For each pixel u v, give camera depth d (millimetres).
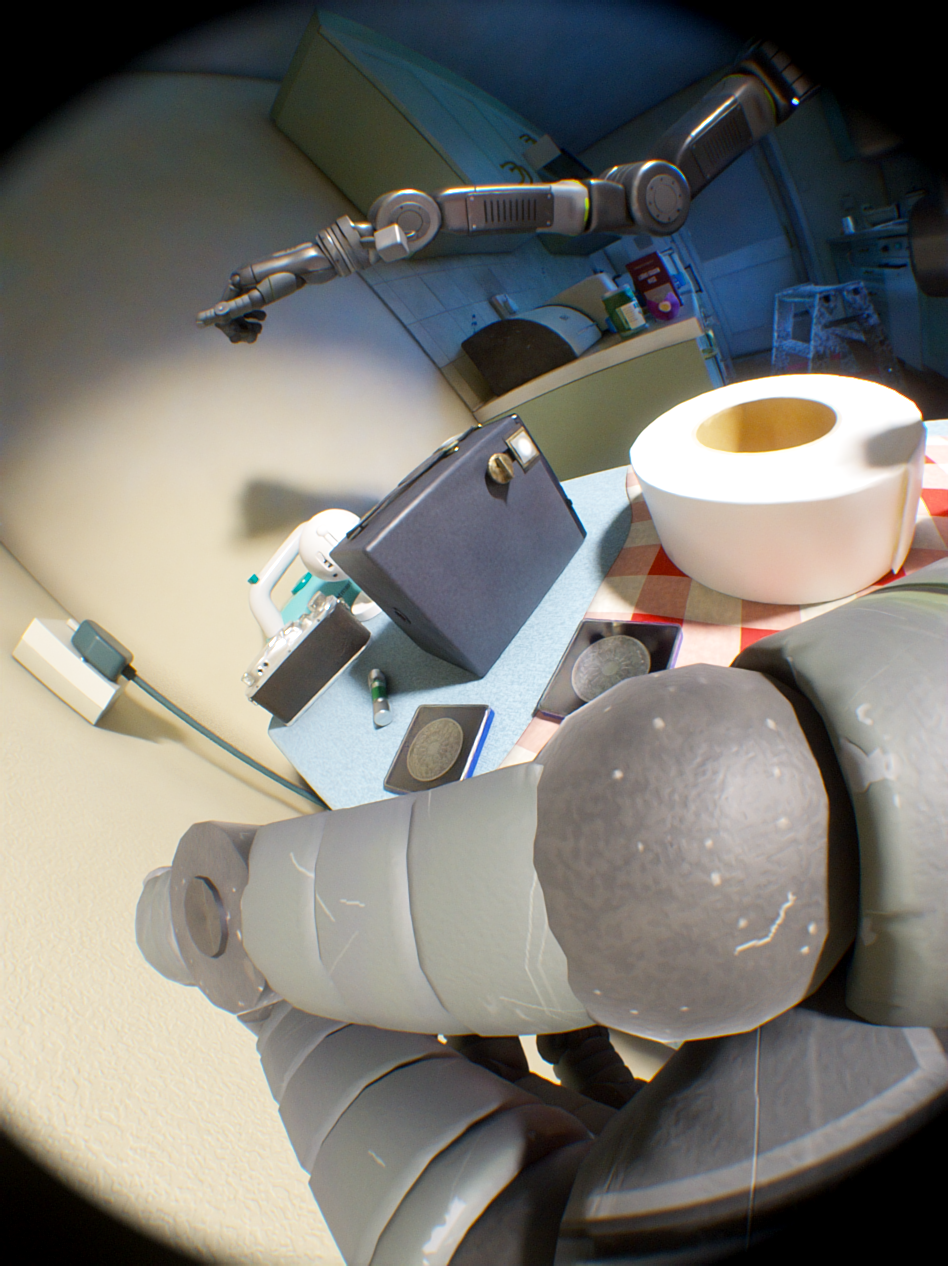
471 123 403
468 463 176
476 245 772
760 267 1446
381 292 623
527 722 171
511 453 192
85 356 264
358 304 597
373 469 674
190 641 461
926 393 678
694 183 154
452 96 345
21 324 167
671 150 130
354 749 242
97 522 341
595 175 1332
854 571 87
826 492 75
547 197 186
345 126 309
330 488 615
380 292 621
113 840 103
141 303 299
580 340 662
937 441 79
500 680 202
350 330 596
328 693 328
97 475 329
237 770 393
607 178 182
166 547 425
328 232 191
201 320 198
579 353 651
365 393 643
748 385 145
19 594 200
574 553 234
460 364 809
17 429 218
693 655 135
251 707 532
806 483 82
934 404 629
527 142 630
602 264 1833
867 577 87
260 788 394
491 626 205
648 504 164
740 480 104
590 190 179
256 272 191
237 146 268
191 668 462
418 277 690
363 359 629
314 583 467
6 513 232
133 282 274
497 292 914
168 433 399
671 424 167
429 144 345
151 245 266
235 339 247
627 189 173
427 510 169
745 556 115
